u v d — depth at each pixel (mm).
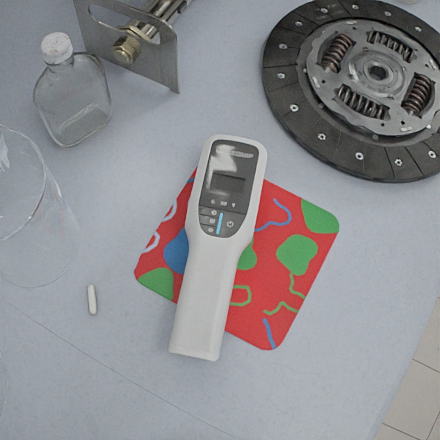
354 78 605
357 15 651
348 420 485
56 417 475
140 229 549
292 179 576
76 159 576
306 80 612
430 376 1362
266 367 503
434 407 1329
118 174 571
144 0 666
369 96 596
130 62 580
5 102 602
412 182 581
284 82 604
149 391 490
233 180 511
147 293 525
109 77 617
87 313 515
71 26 647
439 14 685
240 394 492
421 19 656
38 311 513
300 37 631
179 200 561
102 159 577
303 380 499
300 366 504
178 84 591
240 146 522
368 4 660
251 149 521
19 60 626
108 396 486
